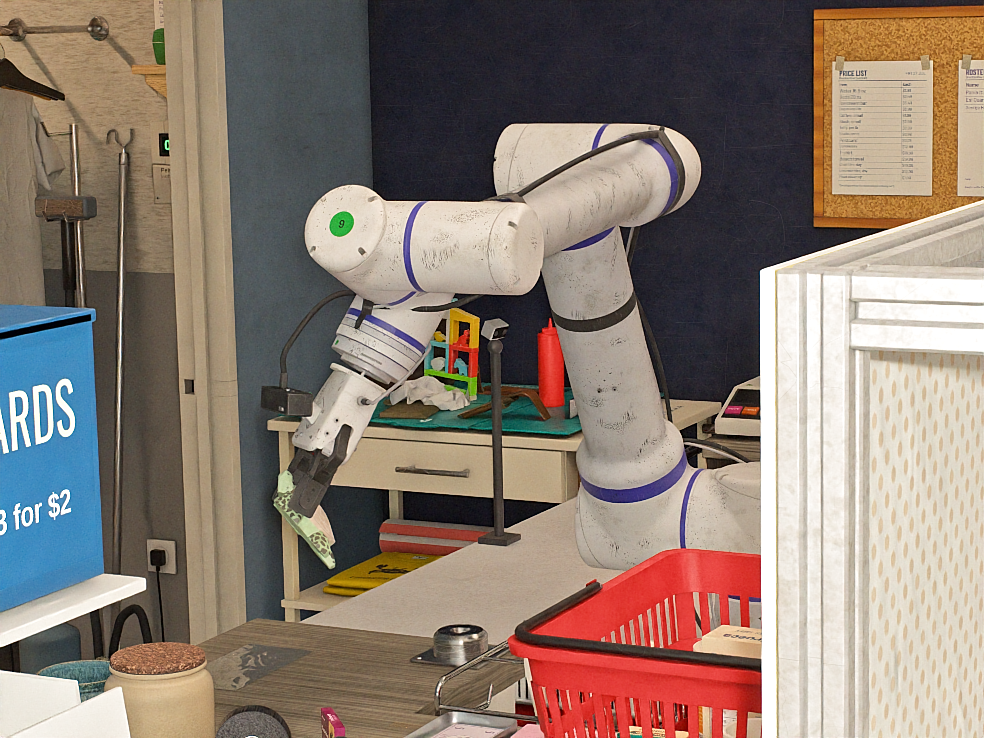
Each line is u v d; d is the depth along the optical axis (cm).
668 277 517.6
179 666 262.0
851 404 91.0
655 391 330.1
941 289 88.3
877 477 104.8
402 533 539.1
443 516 552.2
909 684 111.1
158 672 261.2
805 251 502.6
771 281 91.3
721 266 511.7
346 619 374.8
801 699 93.4
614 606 253.1
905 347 89.2
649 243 518.5
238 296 497.8
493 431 423.6
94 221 584.6
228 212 492.0
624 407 326.1
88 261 587.2
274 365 512.2
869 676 105.2
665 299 518.7
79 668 281.6
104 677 281.3
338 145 532.4
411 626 369.6
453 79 534.2
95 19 575.0
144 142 574.5
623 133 302.0
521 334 536.0
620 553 340.0
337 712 284.4
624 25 513.6
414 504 555.2
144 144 574.6
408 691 292.5
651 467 331.4
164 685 261.6
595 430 329.8
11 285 566.2
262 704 288.4
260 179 503.4
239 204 496.4
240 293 498.4
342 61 532.2
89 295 588.6
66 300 549.5
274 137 507.6
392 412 494.5
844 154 493.9
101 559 105.6
